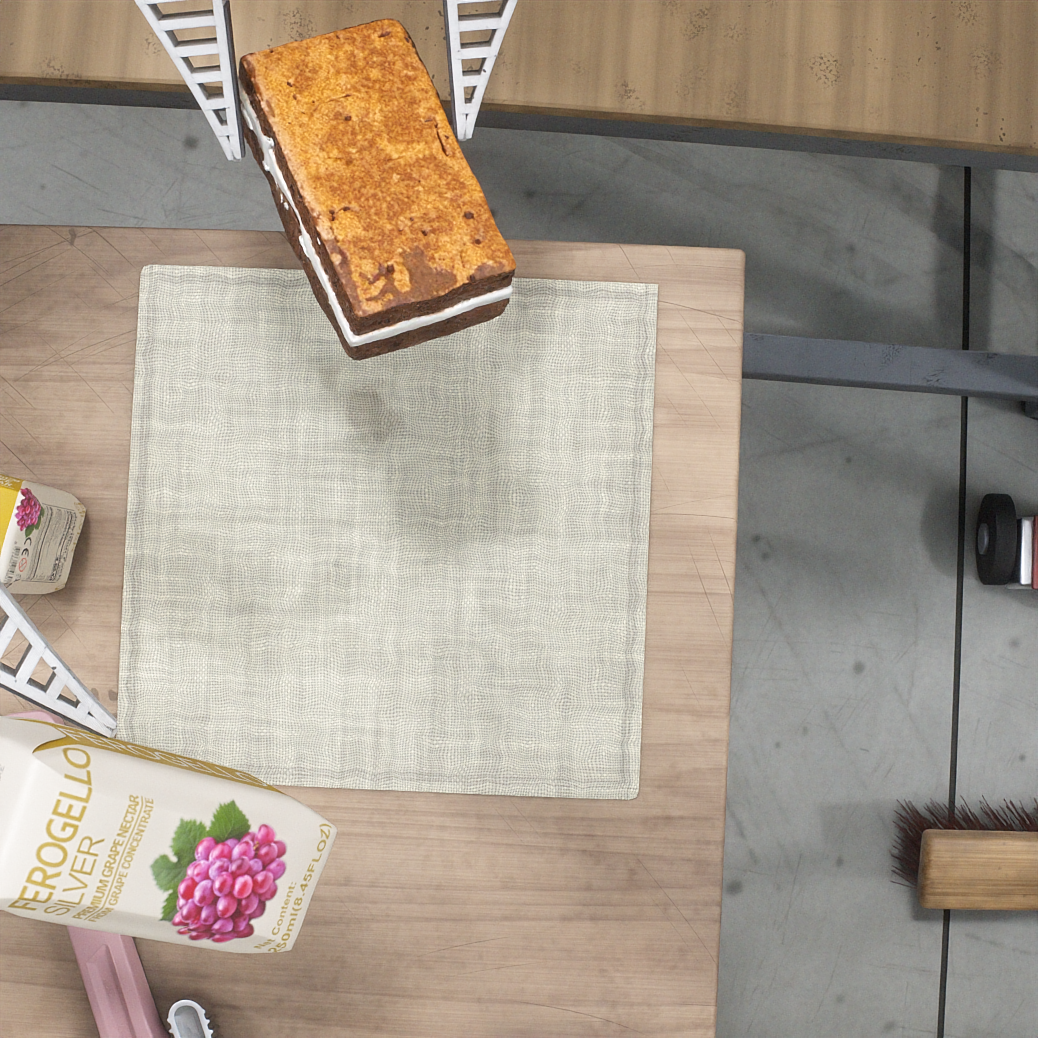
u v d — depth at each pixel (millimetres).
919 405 1736
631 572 846
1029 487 1731
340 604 846
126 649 845
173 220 1748
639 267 856
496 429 850
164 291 855
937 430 1735
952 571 1727
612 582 846
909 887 1709
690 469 850
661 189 1749
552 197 1749
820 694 1720
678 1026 835
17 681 488
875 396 1737
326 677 844
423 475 849
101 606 847
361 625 845
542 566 846
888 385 1605
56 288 856
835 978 1704
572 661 844
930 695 1720
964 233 1749
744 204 1748
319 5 844
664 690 844
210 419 851
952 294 1742
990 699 1719
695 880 839
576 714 842
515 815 841
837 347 1601
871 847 1711
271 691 843
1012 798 1714
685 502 849
